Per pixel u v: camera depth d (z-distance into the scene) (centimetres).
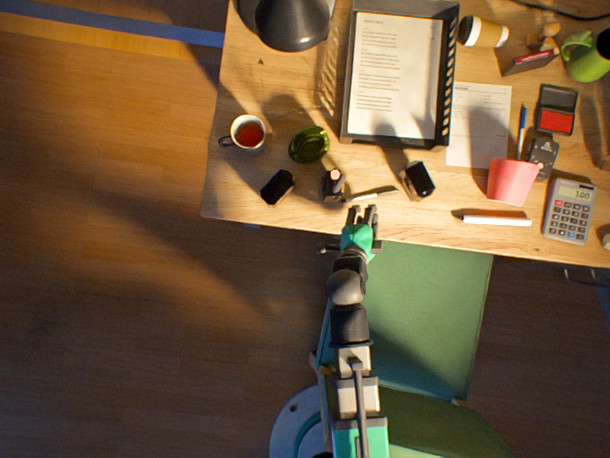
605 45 118.3
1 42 193.2
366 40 120.5
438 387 139.5
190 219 189.7
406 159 119.0
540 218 118.8
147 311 186.0
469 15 122.7
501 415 187.3
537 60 115.6
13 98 191.5
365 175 118.3
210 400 184.0
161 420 182.7
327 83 120.0
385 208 117.7
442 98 120.1
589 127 121.2
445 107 117.6
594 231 119.0
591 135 121.0
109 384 183.2
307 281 189.2
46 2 195.2
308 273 189.4
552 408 188.2
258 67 119.7
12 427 180.9
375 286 141.1
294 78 119.8
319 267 189.8
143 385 183.6
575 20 123.5
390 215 117.6
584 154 120.6
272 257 189.5
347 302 89.3
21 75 192.4
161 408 183.1
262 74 119.6
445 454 97.1
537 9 123.4
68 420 181.7
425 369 139.4
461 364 140.2
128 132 191.9
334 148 118.6
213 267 188.4
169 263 187.9
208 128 193.2
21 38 193.6
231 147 117.7
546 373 189.3
